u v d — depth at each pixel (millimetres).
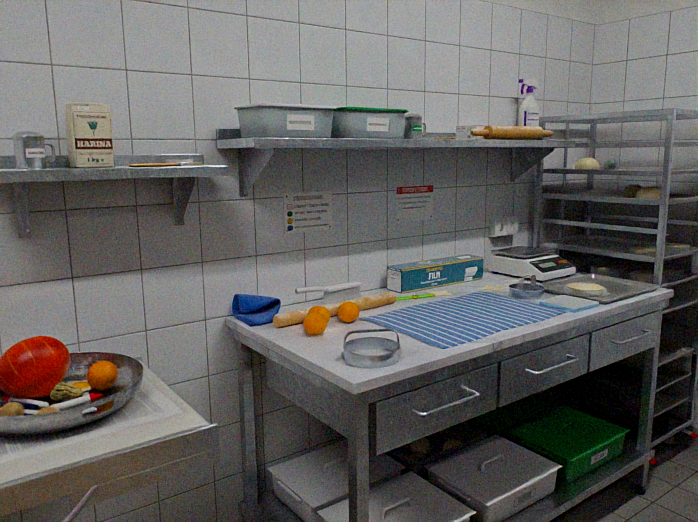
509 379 1805
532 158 2706
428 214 2519
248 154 1929
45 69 1599
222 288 2002
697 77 2697
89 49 1656
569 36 2924
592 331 2061
